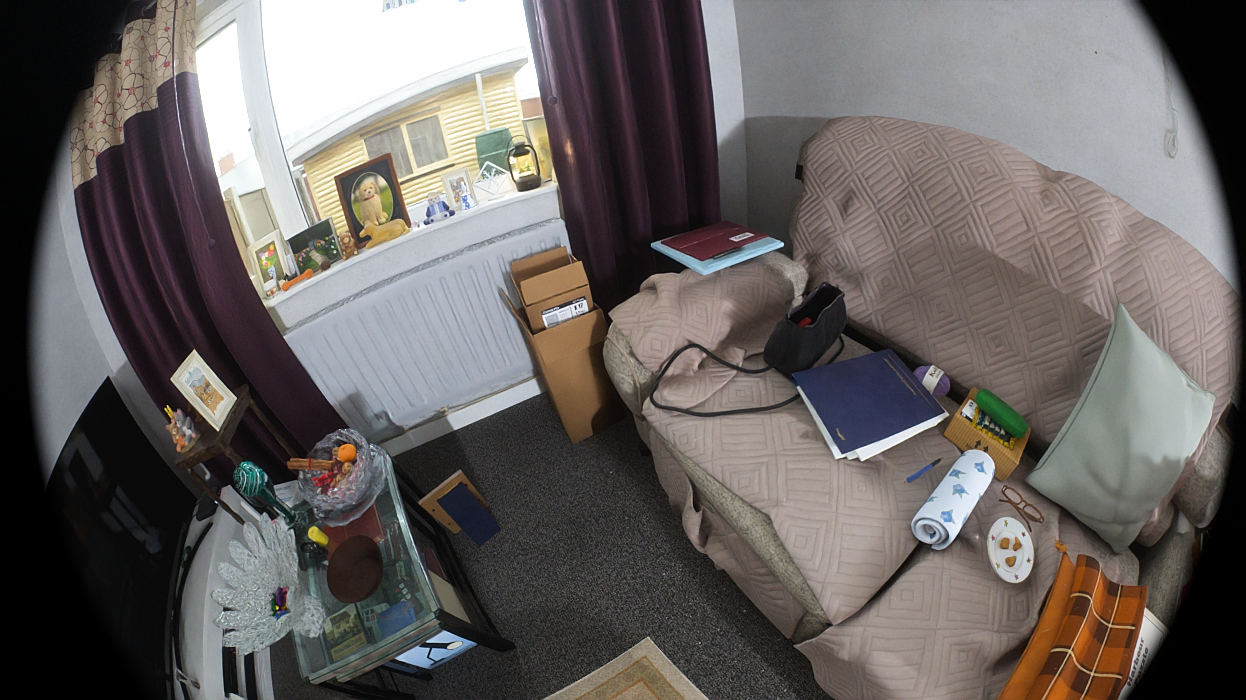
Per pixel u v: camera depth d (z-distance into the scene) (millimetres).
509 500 1198
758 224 1731
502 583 936
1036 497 416
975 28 452
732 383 896
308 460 698
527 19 880
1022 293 521
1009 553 352
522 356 1413
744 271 1107
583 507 1153
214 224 578
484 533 1055
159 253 434
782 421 764
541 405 1593
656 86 1089
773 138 1397
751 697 591
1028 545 338
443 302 1154
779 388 851
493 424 1526
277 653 547
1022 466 490
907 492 557
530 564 990
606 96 1060
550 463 1323
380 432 1235
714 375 917
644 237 1323
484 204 1168
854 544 510
